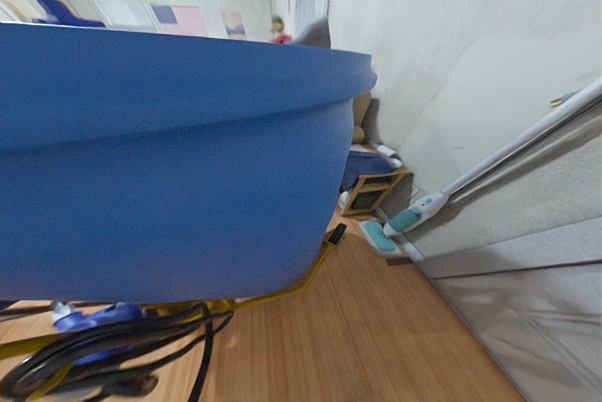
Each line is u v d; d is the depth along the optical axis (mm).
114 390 229
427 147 625
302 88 54
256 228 110
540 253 385
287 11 2198
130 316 308
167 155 55
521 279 438
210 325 396
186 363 524
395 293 694
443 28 497
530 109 366
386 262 801
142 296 133
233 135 63
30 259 59
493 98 420
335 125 114
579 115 292
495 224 469
